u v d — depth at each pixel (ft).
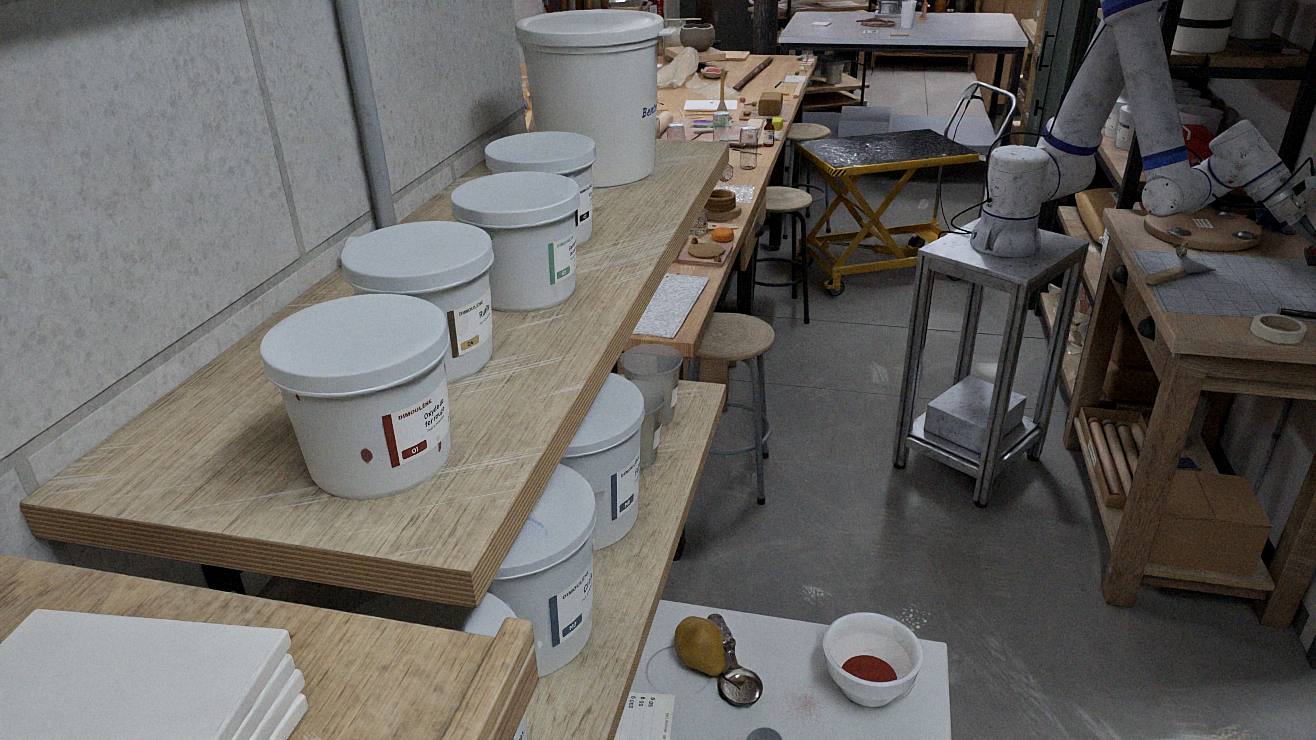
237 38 1.853
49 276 1.478
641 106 2.688
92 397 1.584
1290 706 7.264
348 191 2.296
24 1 1.391
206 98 1.784
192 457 1.556
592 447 2.566
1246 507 7.855
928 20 18.794
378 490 1.431
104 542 1.456
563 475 2.430
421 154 2.646
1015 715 7.257
